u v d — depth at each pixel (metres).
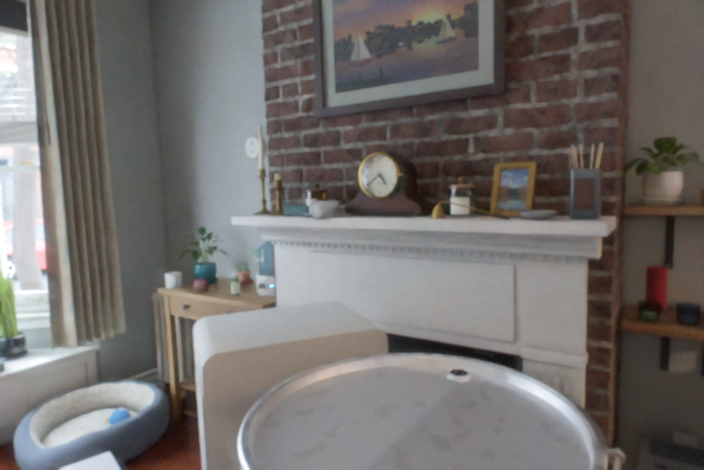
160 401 2.461
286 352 1.245
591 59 1.322
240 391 1.207
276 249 2.003
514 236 1.300
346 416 0.903
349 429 0.854
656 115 1.562
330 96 1.810
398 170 1.513
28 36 2.480
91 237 2.603
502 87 1.433
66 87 2.485
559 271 1.376
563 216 1.376
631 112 1.600
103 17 2.752
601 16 1.297
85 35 2.527
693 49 1.490
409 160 1.602
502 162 1.492
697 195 1.523
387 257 1.691
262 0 1.977
